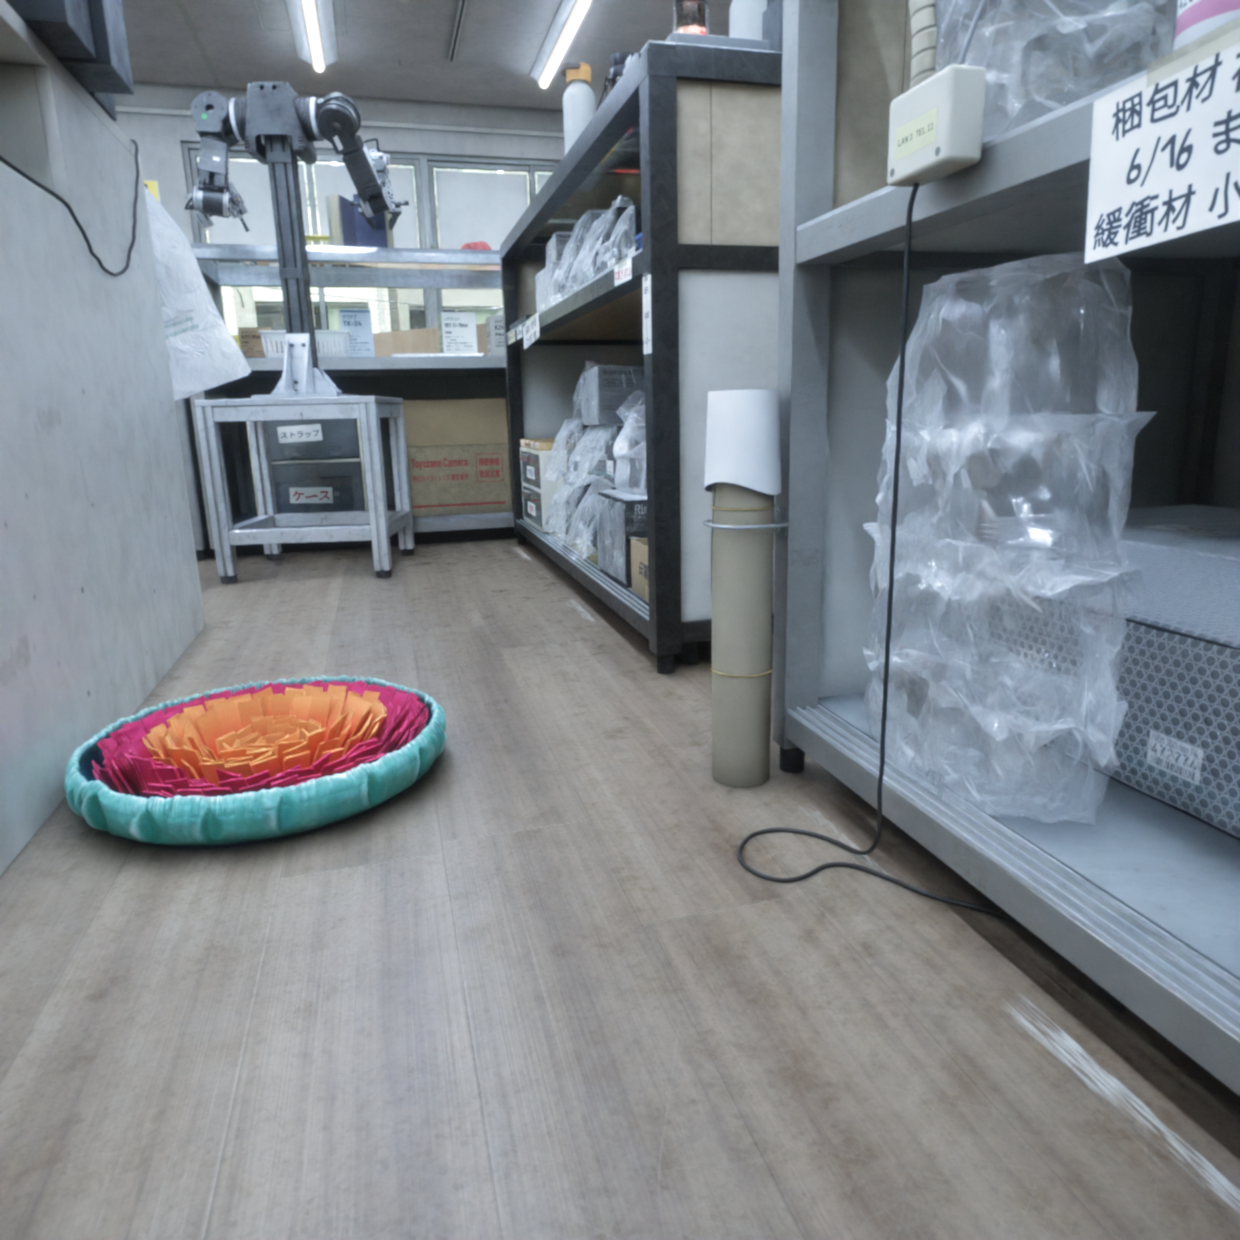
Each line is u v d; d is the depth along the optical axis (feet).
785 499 3.098
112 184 4.651
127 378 4.613
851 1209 1.532
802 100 2.781
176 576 5.290
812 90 2.783
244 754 3.111
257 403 7.167
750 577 3.052
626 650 5.114
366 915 2.470
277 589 7.188
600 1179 1.605
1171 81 1.503
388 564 7.547
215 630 5.846
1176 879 2.041
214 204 7.122
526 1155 1.660
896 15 2.876
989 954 2.228
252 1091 1.835
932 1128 1.699
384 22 15.530
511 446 9.012
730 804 3.103
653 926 2.384
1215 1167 1.598
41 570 3.256
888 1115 1.733
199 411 7.149
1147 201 1.569
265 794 2.810
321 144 19.164
